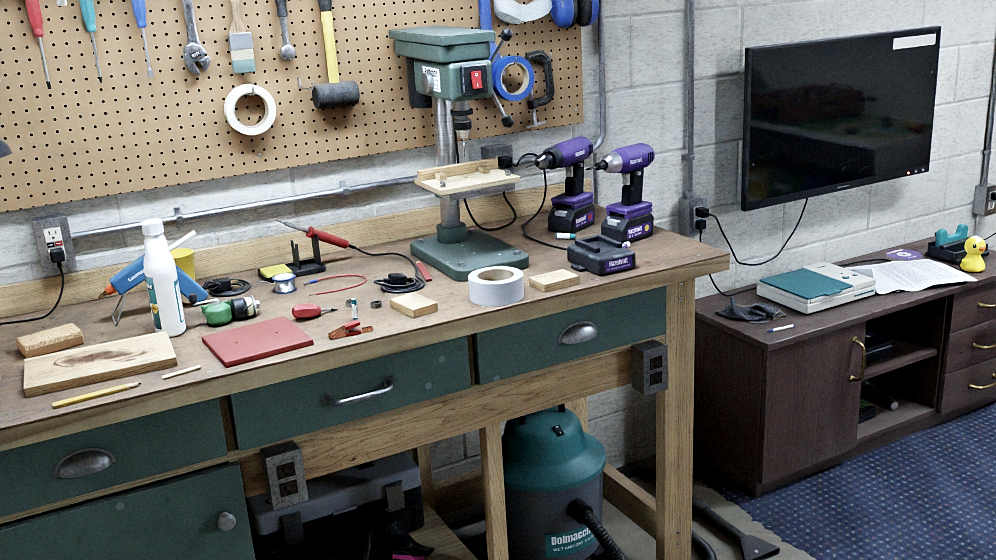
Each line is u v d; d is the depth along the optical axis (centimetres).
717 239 301.1
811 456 289.2
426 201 249.2
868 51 297.3
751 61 276.0
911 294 295.3
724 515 278.7
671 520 244.0
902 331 322.2
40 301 208.1
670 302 224.0
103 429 166.6
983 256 324.5
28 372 171.7
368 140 234.4
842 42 291.1
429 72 212.9
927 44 309.2
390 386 188.1
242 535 185.0
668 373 229.8
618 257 211.3
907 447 308.5
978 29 333.9
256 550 230.7
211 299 194.4
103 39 200.2
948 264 319.6
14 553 164.8
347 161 236.0
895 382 329.3
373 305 198.9
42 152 200.3
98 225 212.1
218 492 180.2
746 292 304.6
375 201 242.5
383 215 242.8
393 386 192.2
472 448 277.4
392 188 243.6
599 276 211.0
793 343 271.8
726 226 301.4
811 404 282.7
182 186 218.6
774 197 294.7
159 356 175.7
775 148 289.4
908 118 314.2
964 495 280.5
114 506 171.2
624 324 216.7
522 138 257.8
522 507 242.3
